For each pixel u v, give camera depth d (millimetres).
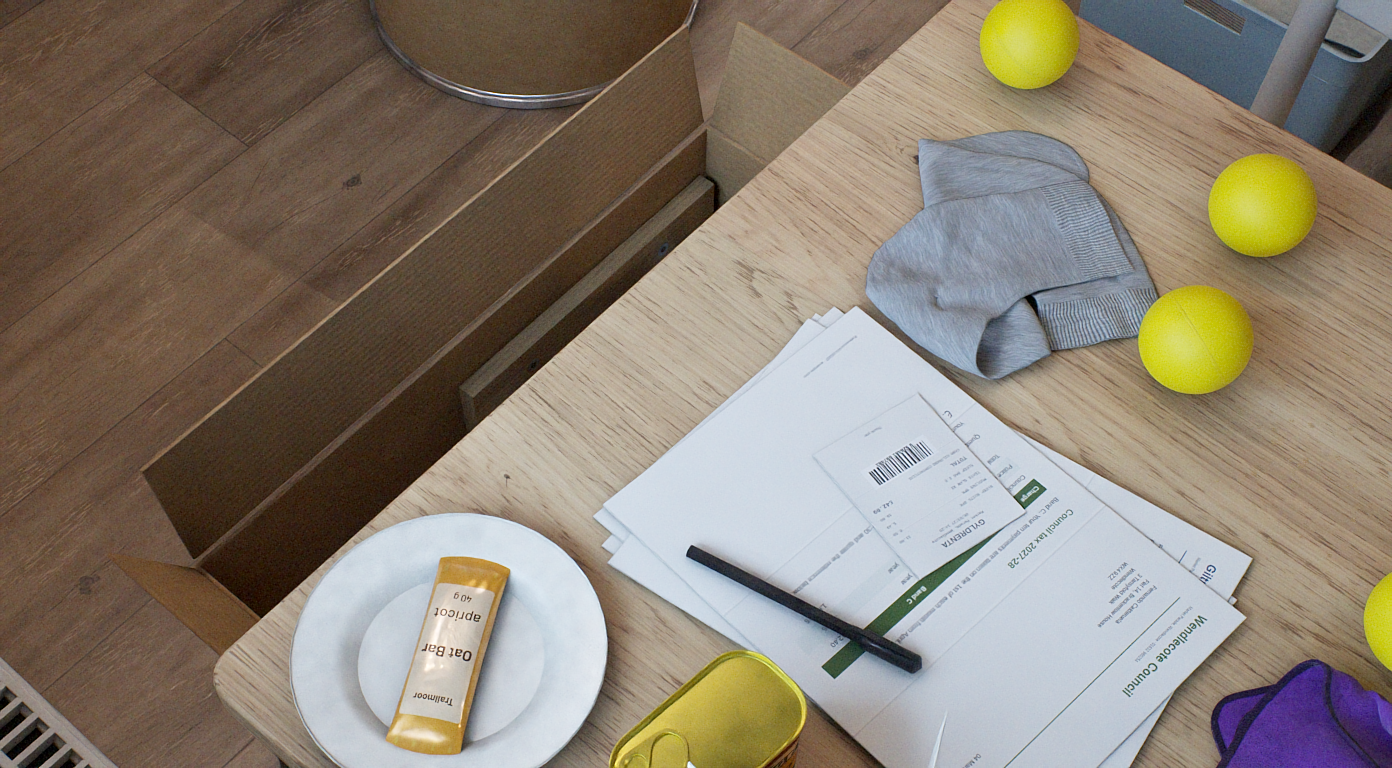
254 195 2144
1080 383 1104
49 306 2050
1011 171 1191
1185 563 1029
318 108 2223
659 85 1636
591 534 1041
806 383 1093
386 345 1509
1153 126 1222
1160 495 1060
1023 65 1197
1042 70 1199
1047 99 1234
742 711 894
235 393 1401
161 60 2265
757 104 1671
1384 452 1078
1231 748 964
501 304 1599
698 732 888
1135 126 1222
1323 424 1089
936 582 1019
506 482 1060
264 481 1468
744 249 1159
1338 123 2101
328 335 1450
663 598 1019
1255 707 972
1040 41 1188
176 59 2266
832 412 1082
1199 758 968
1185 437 1083
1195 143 1214
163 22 2302
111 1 2322
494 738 959
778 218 1173
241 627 1380
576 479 1062
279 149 2185
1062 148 1207
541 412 1088
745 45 1650
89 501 1908
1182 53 2145
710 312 1131
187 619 1312
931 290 1125
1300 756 949
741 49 1655
